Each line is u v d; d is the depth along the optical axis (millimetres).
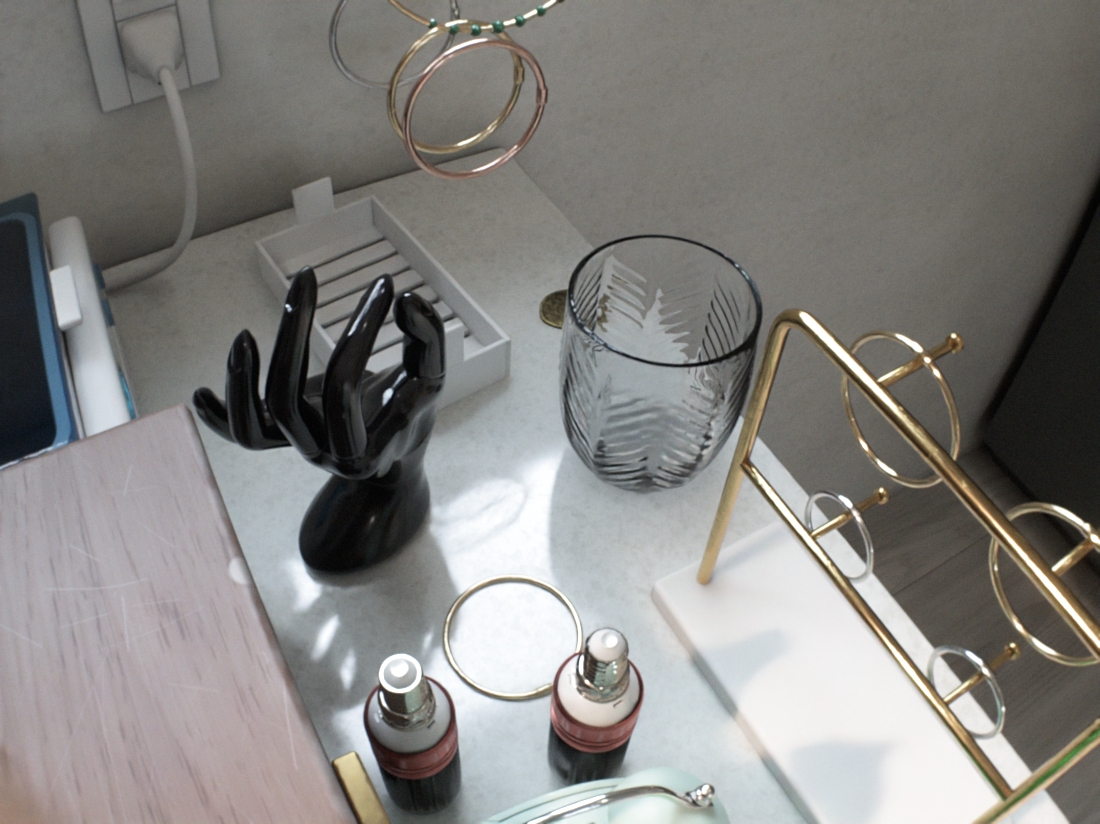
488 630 389
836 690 359
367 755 349
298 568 405
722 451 459
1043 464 1405
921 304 1111
